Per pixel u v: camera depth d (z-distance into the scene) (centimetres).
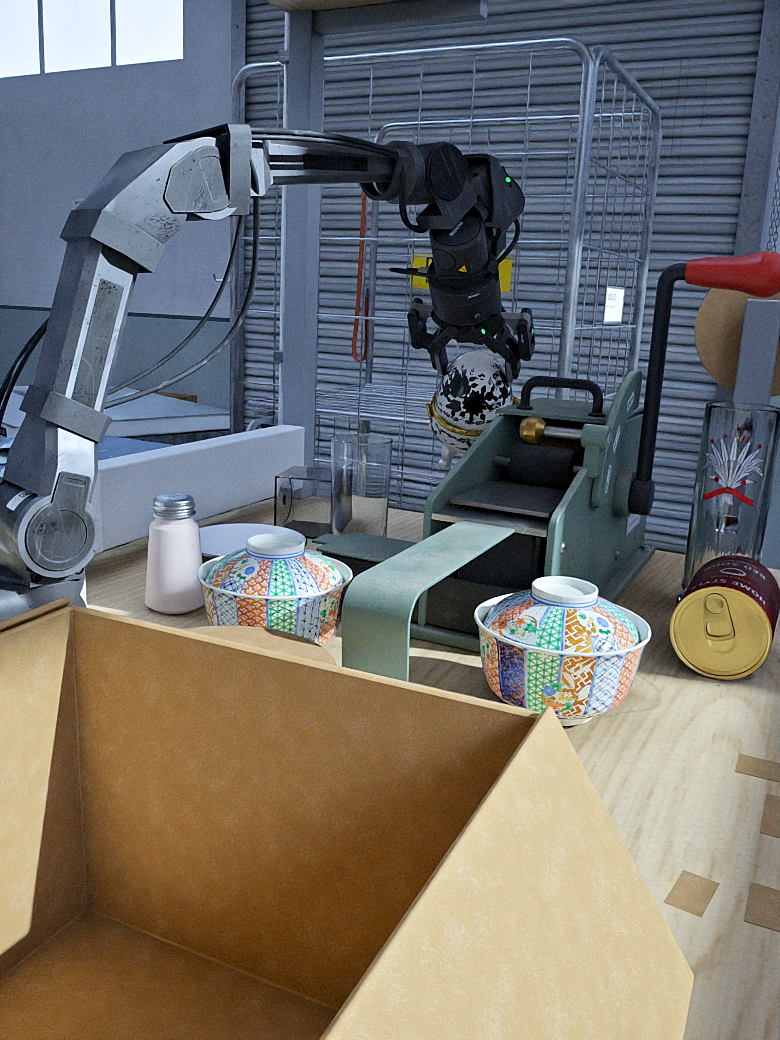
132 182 63.3
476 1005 20.7
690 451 383.3
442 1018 19.6
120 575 95.0
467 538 71.3
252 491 120.1
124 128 488.4
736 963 42.3
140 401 322.9
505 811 25.6
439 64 397.6
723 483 86.8
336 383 455.7
